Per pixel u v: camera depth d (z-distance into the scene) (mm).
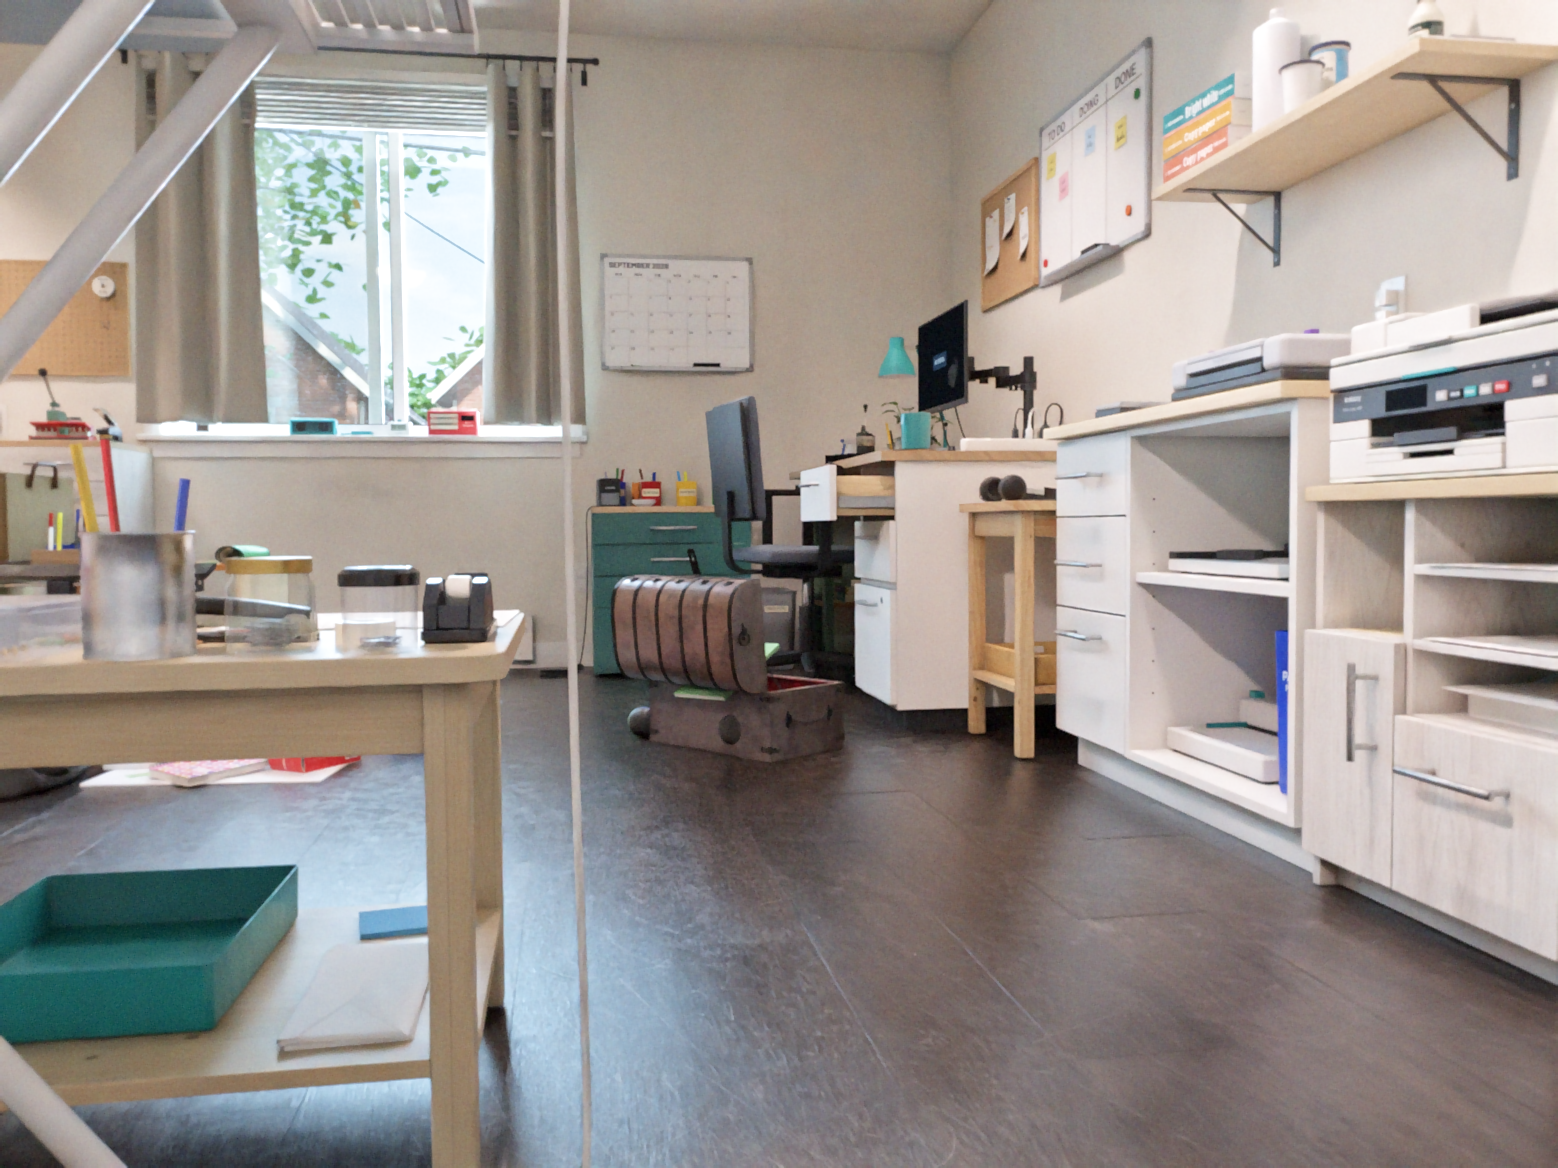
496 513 4846
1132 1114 1160
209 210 4540
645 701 3911
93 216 754
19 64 4506
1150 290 3357
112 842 2201
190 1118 1167
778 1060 1283
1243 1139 1112
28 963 1234
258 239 4561
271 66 4569
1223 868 1981
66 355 4552
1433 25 2131
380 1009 1096
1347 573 1867
